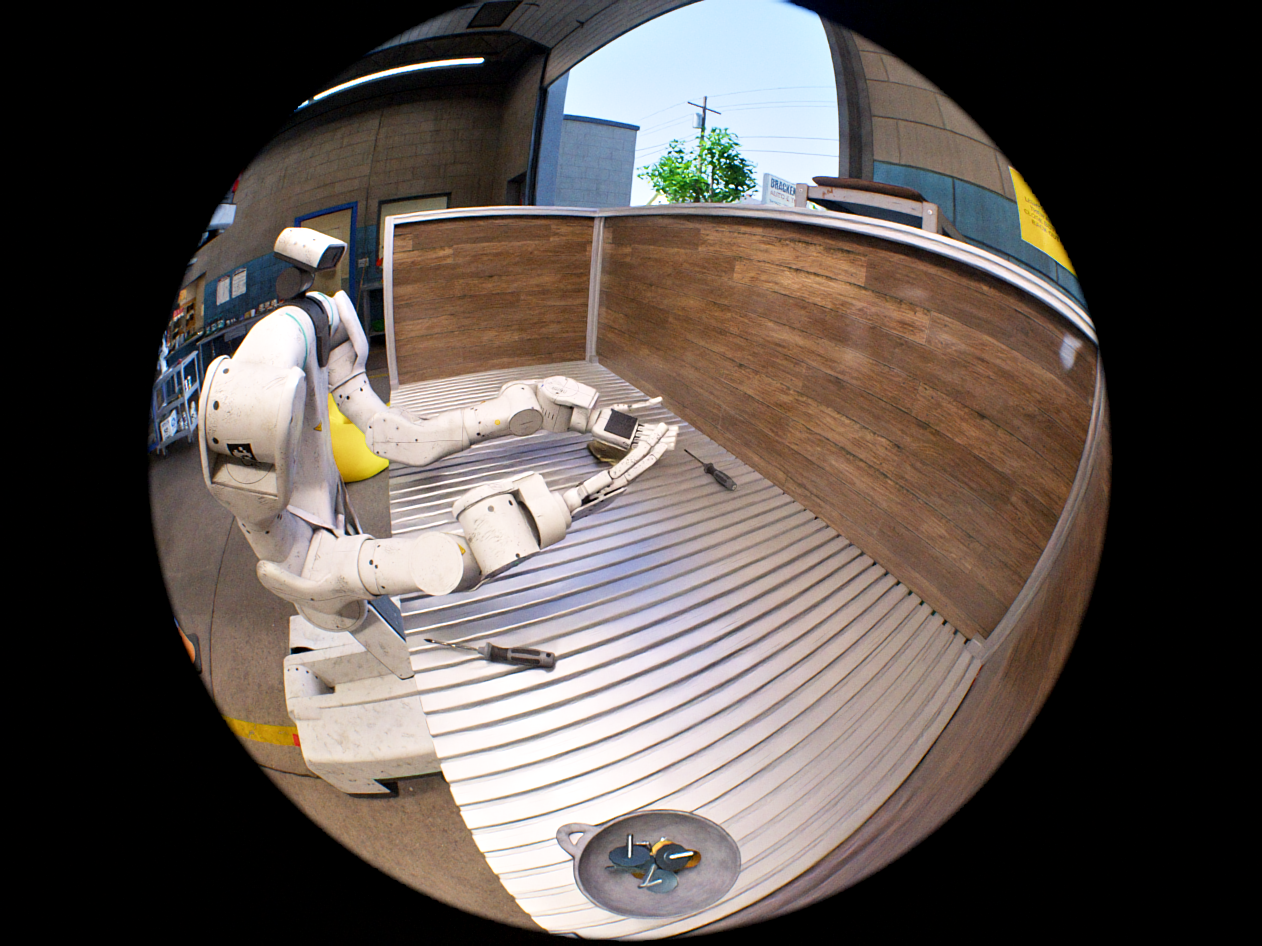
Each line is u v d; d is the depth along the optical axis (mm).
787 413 848
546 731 398
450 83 3442
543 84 2722
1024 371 368
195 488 1658
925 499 582
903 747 343
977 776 107
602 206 5778
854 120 824
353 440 1974
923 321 524
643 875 227
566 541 704
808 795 322
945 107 470
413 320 1229
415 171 4087
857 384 678
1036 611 285
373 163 3650
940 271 464
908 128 689
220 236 2414
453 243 1170
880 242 549
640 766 367
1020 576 396
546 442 1008
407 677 799
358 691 716
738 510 837
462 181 4539
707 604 601
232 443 259
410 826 635
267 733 652
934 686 422
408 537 660
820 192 727
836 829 257
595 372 1502
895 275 546
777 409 872
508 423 811
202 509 1516
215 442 245
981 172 534
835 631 548
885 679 455
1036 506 372
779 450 888
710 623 581
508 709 416
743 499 857
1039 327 318
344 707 665
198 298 4637
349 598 459
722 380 1013
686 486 886
